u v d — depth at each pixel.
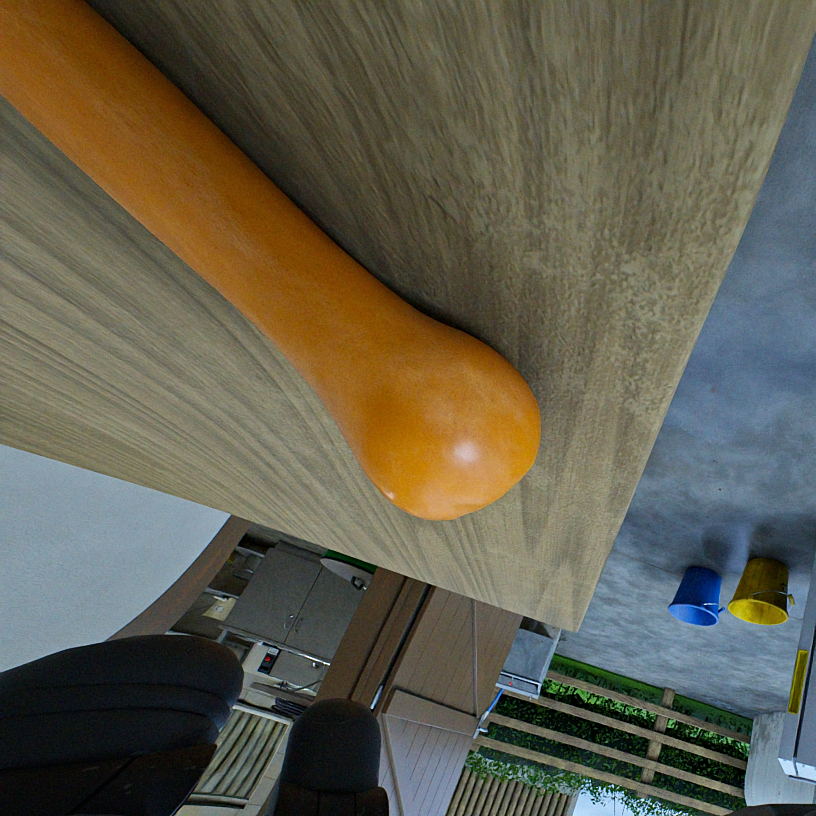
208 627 4.249
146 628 0.716
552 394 0.185
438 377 0.136
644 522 2.004
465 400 0.139
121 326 0.235
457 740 2.482
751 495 1.630
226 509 0.468
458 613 2.122
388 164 0.125
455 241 0.134
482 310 0.155
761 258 0.903
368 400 0.136
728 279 0.964
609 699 5.766
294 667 3.852
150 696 0.075
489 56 0.104
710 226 0.112
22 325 0.267
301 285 0.130
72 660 0.076
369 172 0.128
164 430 0.327
